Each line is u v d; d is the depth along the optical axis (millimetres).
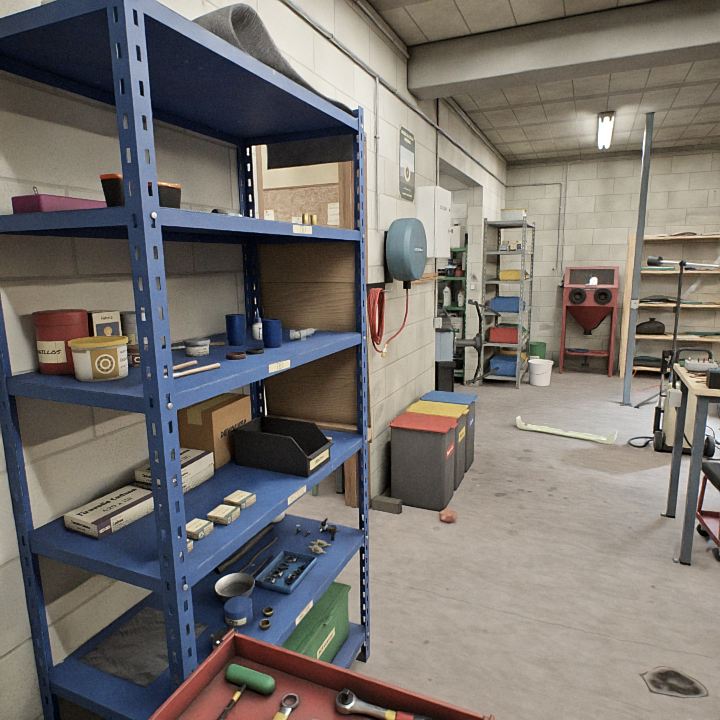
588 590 2249
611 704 1672
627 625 2031
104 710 1101
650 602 2165
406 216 3298
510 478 3412
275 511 1239
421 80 3109
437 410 3259
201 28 914
